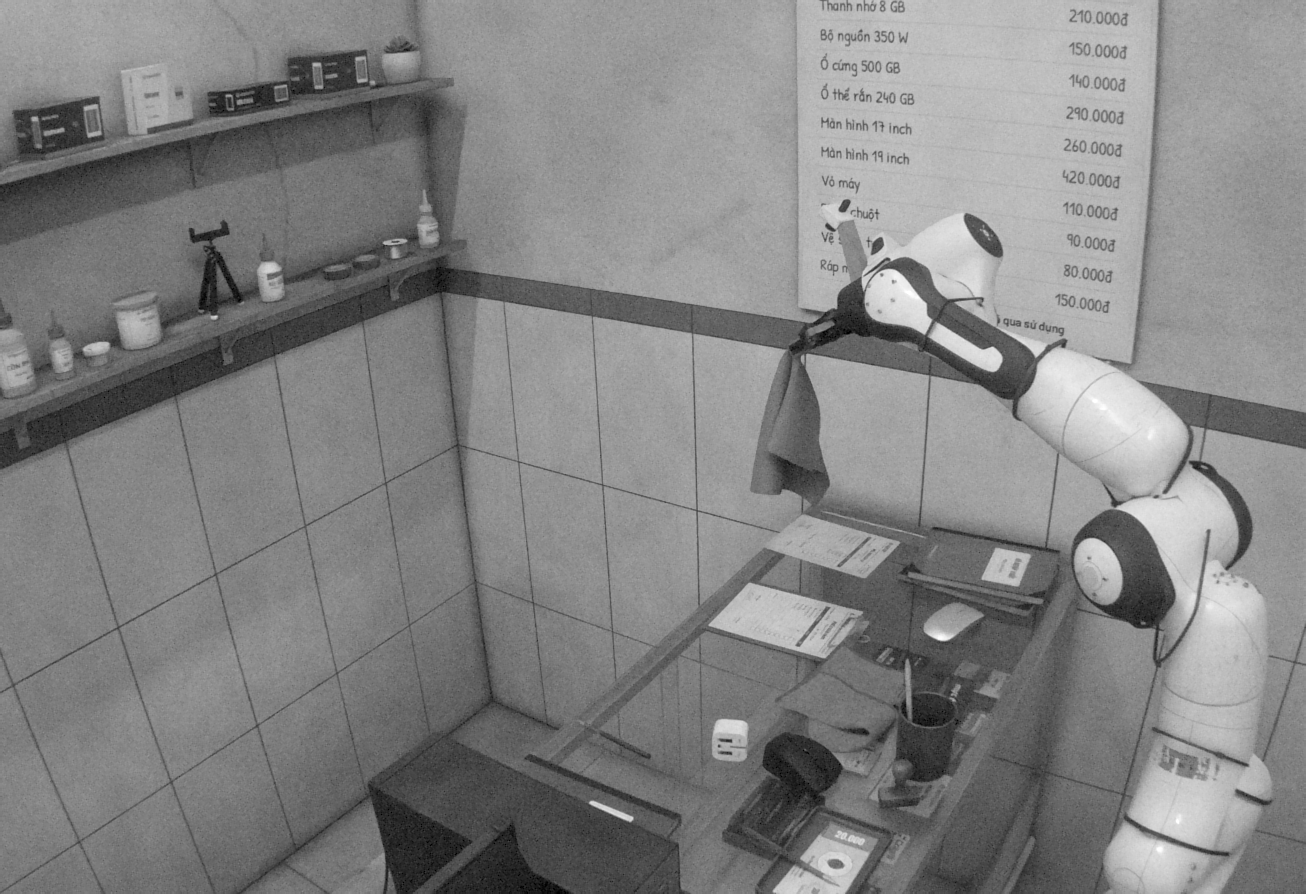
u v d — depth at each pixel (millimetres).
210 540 2070
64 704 1816
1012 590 1703
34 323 1658
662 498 2342
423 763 1011
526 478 2564
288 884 2295
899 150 1752
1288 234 1442
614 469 2392
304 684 2355
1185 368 1609
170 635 2016
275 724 2295
